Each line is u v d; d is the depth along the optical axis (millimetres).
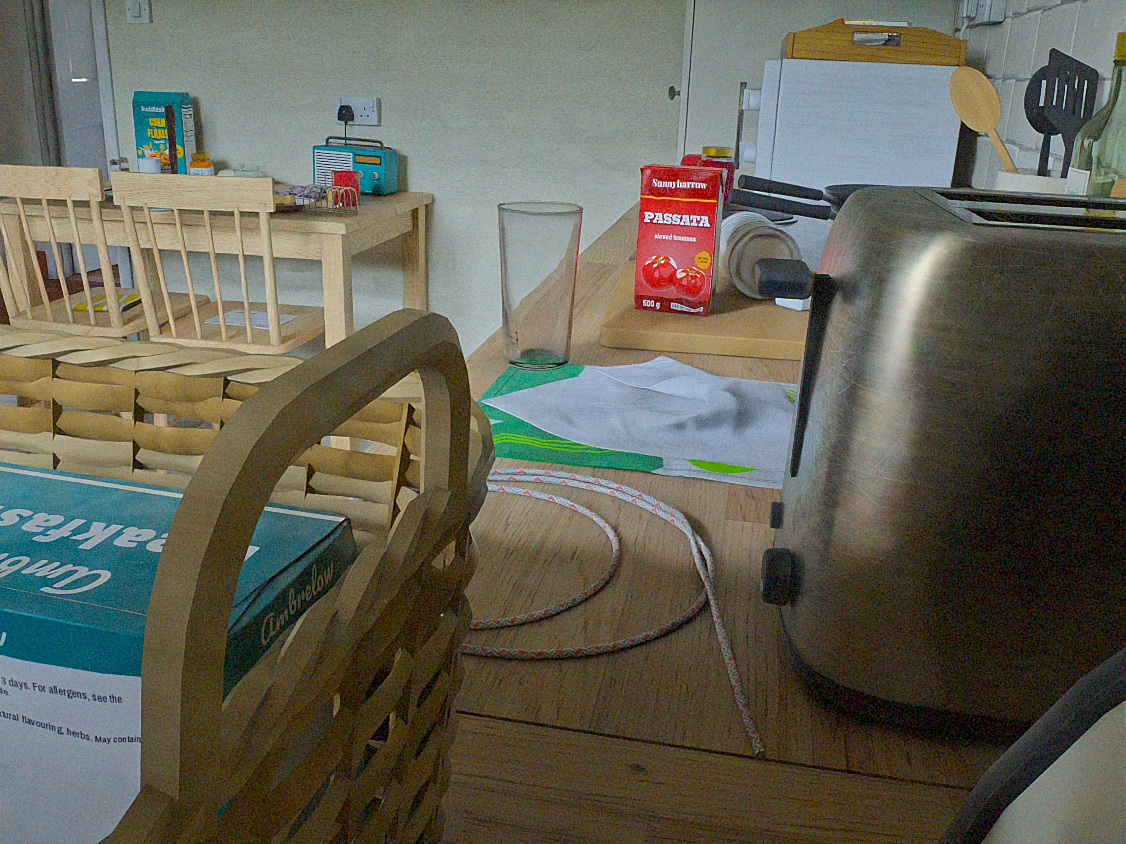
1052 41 1351
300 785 162
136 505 265
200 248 2659
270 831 153
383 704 197
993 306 310
